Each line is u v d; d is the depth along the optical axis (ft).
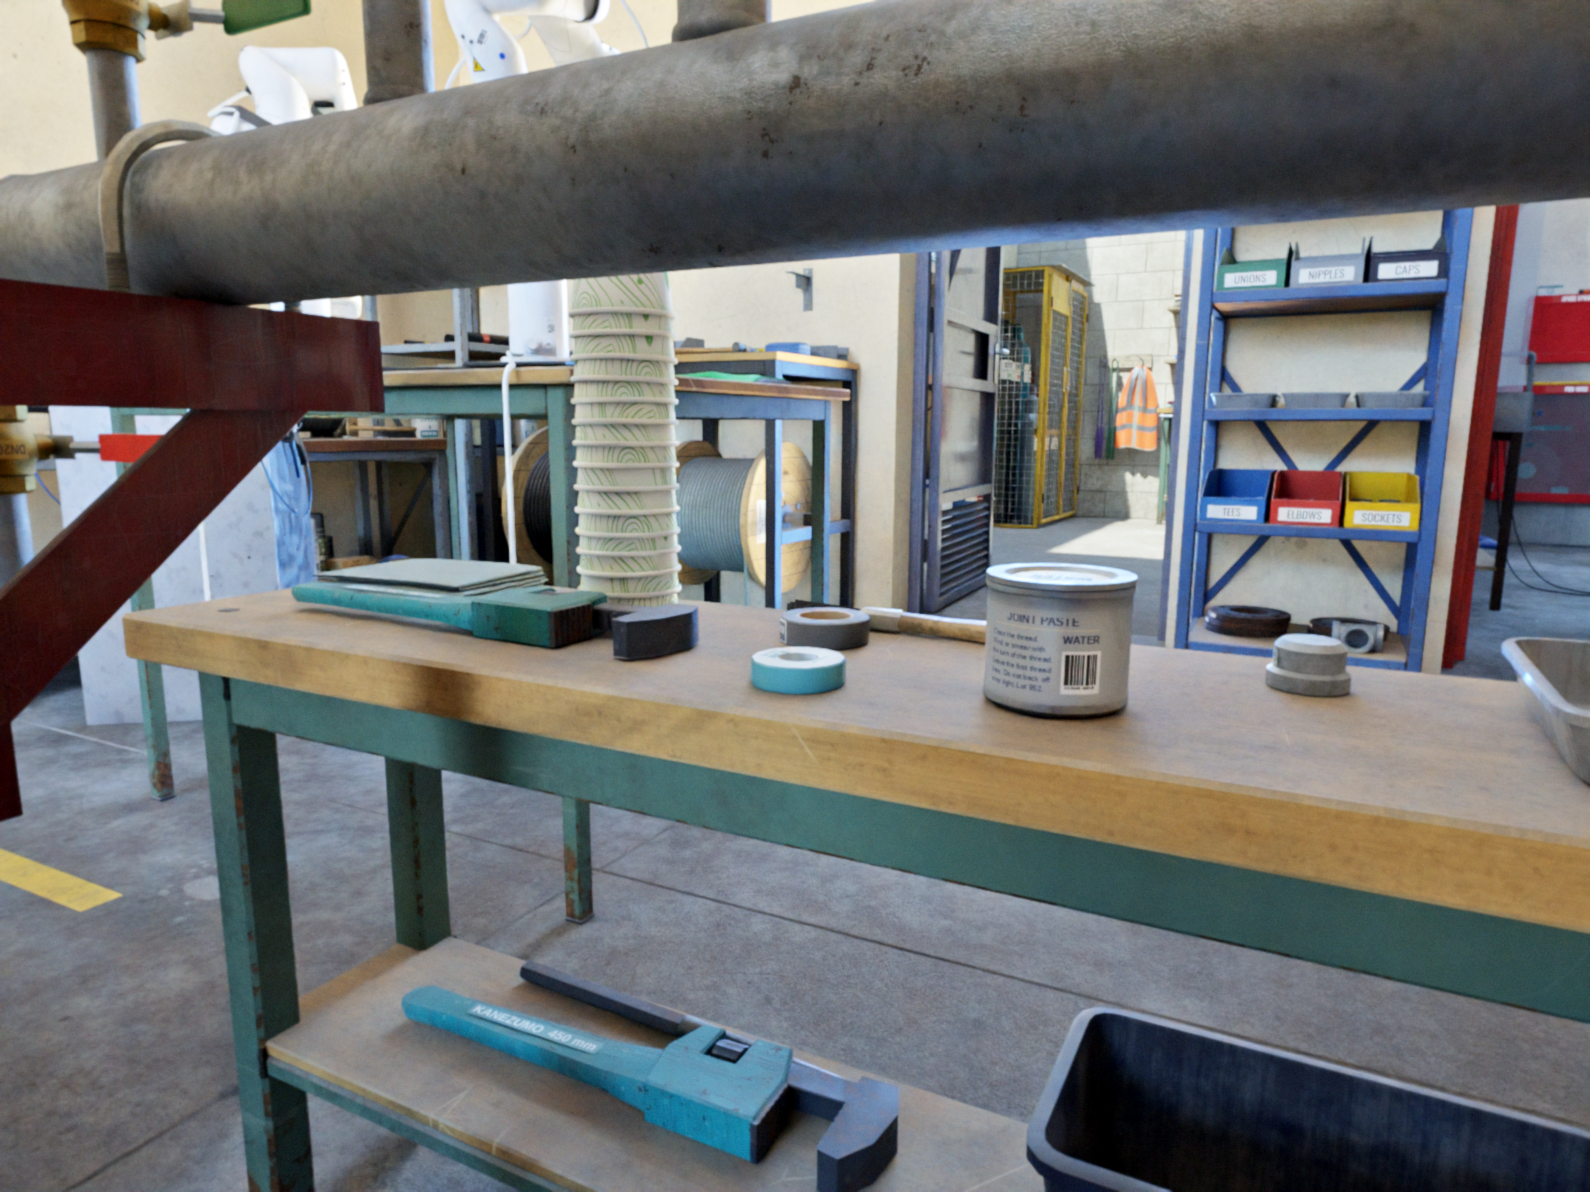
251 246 1.427
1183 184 0.891
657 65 1.090
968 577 14.067
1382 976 1.404
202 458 1.589
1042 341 22.727
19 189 1.686
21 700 1.393
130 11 1.643
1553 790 1.350
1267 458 9.902
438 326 13.893
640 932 4.662
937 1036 3.877
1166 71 0.841
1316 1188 2.027
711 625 2.442
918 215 1.011
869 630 2.382
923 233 1.032
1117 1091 2.202
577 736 1.897
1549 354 20.122
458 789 6.483
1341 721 1.664
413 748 2.262
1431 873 1.266
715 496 10.999
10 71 9.249
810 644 2.174
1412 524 8.215
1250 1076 2.079
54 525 9.885
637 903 4.946
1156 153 0.876
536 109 1.151
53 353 1.376
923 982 4.254
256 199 1.381
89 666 7.750
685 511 11.161
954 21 0.928
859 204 1.019
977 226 1.003
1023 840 1.617
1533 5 0.724
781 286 12.066
